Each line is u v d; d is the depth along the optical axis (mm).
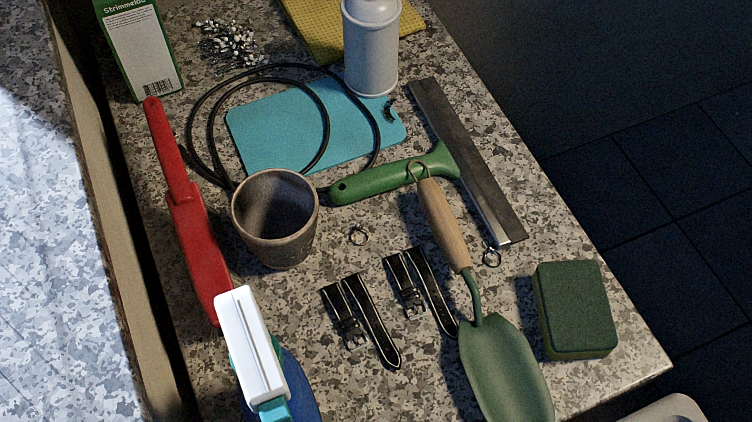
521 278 701
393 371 649
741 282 1599
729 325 1542
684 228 1677
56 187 490
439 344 664
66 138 513
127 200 807
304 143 786
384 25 721
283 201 700
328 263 710
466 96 829
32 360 422
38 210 480
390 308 683
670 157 1791
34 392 411
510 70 1383
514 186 761
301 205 693
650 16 1434
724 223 1685
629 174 1761
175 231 719
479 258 713
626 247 1648
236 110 811
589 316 645
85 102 752
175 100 824
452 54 866
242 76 837
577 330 638
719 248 1648
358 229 731
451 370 650
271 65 839
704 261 1629
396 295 691
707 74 1780
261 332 388
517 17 1251
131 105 820
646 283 1598
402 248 719
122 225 697
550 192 757
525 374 642
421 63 857
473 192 742
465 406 632
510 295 691
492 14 1214
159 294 784
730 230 1674
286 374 466
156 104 725
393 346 660
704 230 1674
